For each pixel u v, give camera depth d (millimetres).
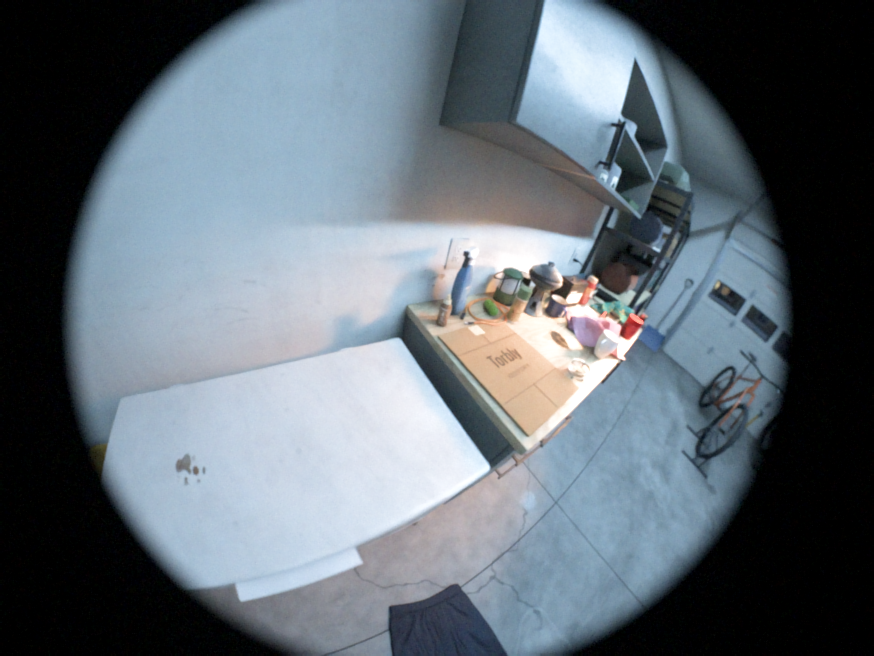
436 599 629
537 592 656
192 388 439
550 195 891
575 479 1190
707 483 1043
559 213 1002
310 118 368
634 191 1009
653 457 1321
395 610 570
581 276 1282
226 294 491
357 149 462
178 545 181
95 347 294
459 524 945
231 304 513
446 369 702
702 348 2269
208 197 349
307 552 267
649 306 3008
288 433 439
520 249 1013
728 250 1744
